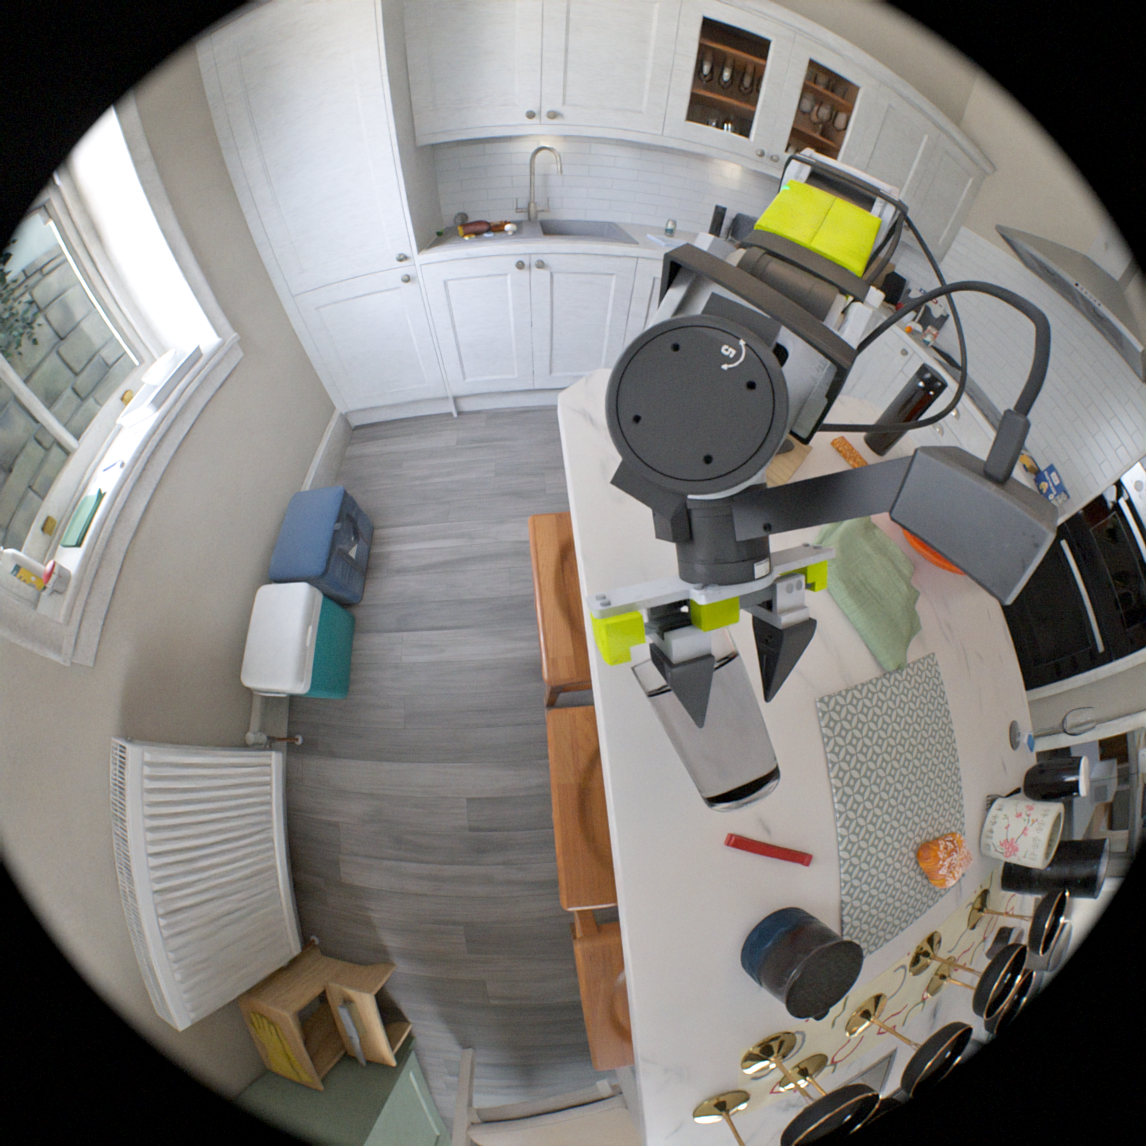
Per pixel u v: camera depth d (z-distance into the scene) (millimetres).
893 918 172
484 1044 476
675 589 171
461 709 1120
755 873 237
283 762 939
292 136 410
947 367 979
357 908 730
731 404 86
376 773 987
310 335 1165
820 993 100
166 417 546
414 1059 349
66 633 255
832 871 226
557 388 1763
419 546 1411
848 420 576
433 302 1187
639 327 1409
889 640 333
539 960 703
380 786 967
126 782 280
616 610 165
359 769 985
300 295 981
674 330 87
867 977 136
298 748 987
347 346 1279
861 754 283
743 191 1113
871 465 79
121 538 438
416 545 1413
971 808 225
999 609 379
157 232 288
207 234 472
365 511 1486
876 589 372
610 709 319
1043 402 640
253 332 862
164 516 592
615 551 401
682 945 203
